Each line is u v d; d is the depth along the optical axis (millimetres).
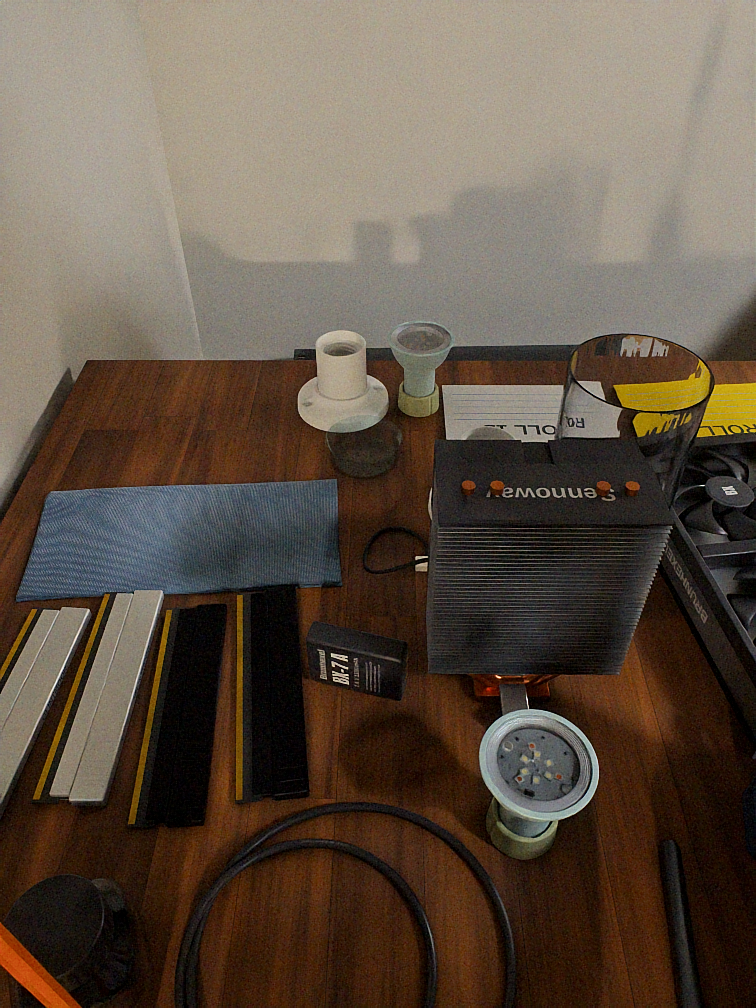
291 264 1052
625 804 374
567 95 903
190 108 918
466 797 377
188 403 619
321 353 568
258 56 879
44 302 622
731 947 328
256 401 620
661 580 479
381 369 653
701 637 442
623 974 321
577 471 331
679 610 461
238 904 342
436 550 323
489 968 323
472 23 854
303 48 873
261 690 415
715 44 865
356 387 586
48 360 630
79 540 505
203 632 444
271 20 855
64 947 276
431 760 392
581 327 1112
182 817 364
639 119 919
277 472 556
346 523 517
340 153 951
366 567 477
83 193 700
